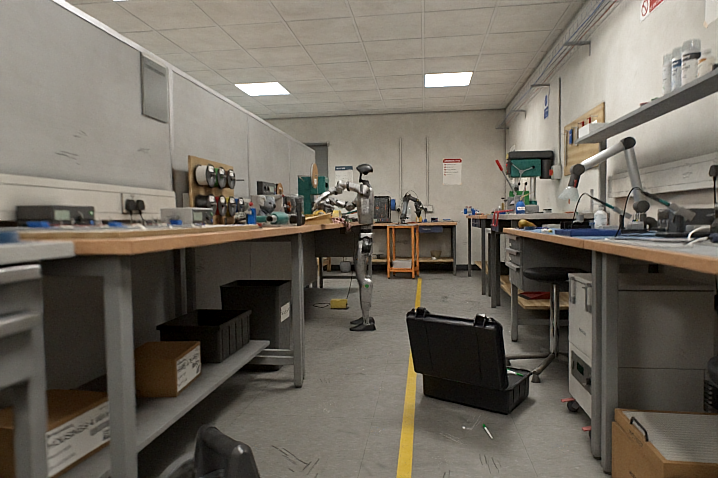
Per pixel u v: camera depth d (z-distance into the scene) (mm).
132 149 2345
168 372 1768
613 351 1649
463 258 8039
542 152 4918
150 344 1981
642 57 2934
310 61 5349
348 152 8216
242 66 5490
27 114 1726
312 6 3964
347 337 3649
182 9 3984
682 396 1826
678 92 1997
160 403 1714
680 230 1755
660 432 1461
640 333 1836
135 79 2375
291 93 6693
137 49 2387
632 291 1834
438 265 8094
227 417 2205
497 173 7913
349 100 7150
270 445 1926
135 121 2372
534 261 3002
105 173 2145
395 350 3274
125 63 2297
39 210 1583
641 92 2952
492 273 4713
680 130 2507
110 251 1020
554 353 2786
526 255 3007
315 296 5590
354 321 4100
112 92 2199
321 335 3723
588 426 1934
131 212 2202
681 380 1824
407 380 2668
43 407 967
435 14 4154
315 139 8280
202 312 2580
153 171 2525
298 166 5436
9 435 1193
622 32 3225
